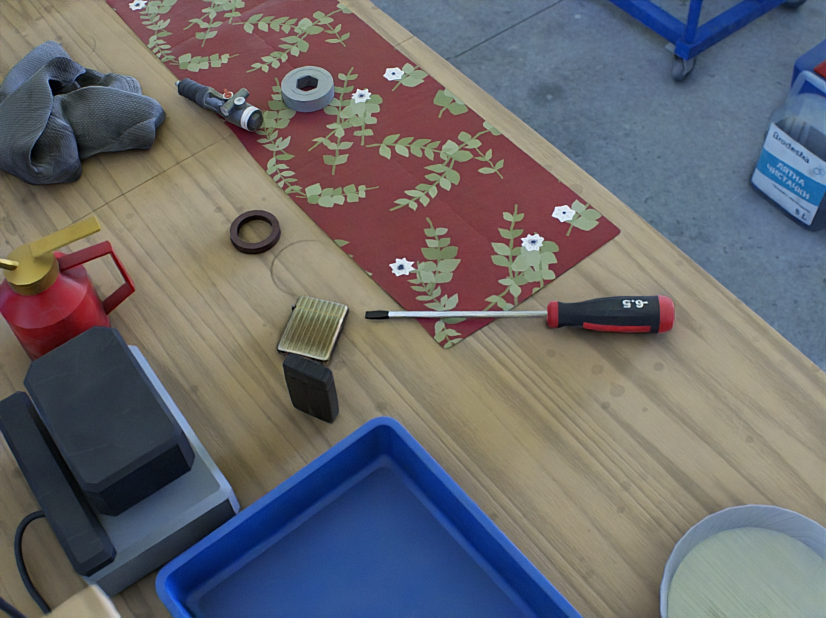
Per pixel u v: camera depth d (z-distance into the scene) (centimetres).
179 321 81.0
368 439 70.2
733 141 209.8
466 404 75.7
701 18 235.0
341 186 89.1
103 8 106.5
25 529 70.3
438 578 67.2
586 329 79.4
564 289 81.8
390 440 71.1
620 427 74.0
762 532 67.3
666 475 71.6
